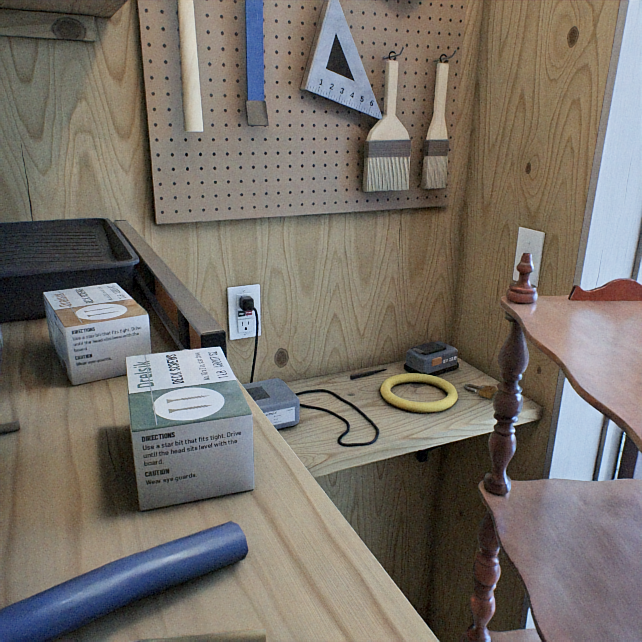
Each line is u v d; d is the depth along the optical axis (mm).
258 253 1234
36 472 425
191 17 977
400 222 1357
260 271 1248
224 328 1253
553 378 1230
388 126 1200
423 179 1284
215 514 383
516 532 958
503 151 1275
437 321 1494
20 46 955
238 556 333
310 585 327
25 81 972
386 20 1172
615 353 756
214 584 327
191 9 975
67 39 963
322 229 1279
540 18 1144
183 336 625
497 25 1246
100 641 292
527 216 1237
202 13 1029
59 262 862
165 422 373
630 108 1051
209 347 537
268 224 1223
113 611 309
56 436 471
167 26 1013
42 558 345
